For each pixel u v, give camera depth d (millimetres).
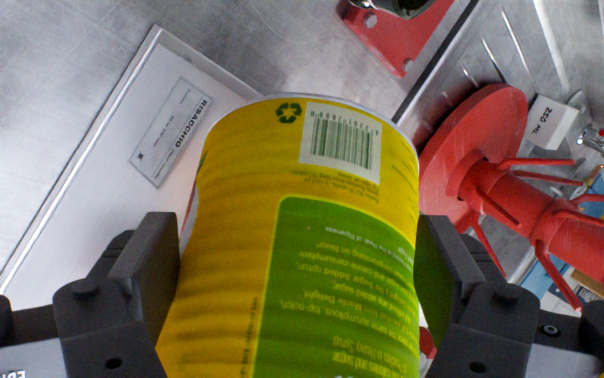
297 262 139
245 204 151
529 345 86
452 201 944
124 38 397
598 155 1485
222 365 126
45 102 382
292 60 523
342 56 569
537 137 991
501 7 750
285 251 140
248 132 167
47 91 379
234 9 449
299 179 153
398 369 138
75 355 82
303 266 138
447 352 84
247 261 141
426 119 769
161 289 134
